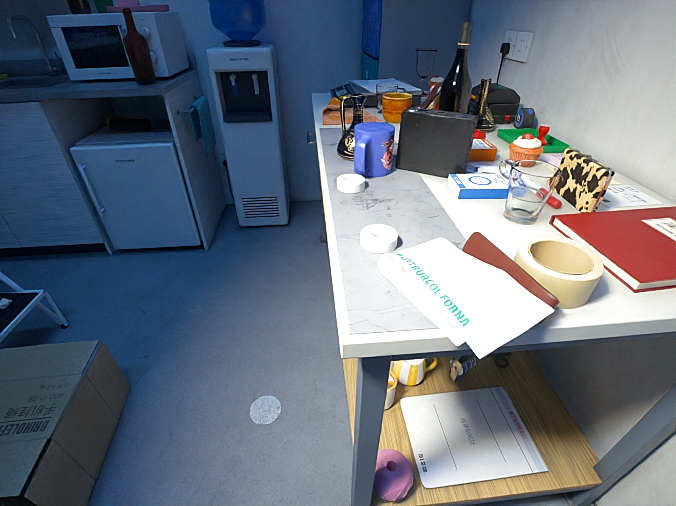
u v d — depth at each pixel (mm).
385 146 743
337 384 1252
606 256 500
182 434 1101
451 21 1508
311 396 1213
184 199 1750
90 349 1048
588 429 952
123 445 1071
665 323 428
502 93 1094
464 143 721
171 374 1286
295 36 1864
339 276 494
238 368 1309
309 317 1526
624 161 800
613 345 858
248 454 1052
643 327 429
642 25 729
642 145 751
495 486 826
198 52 1868
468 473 844
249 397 1210
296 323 1497
